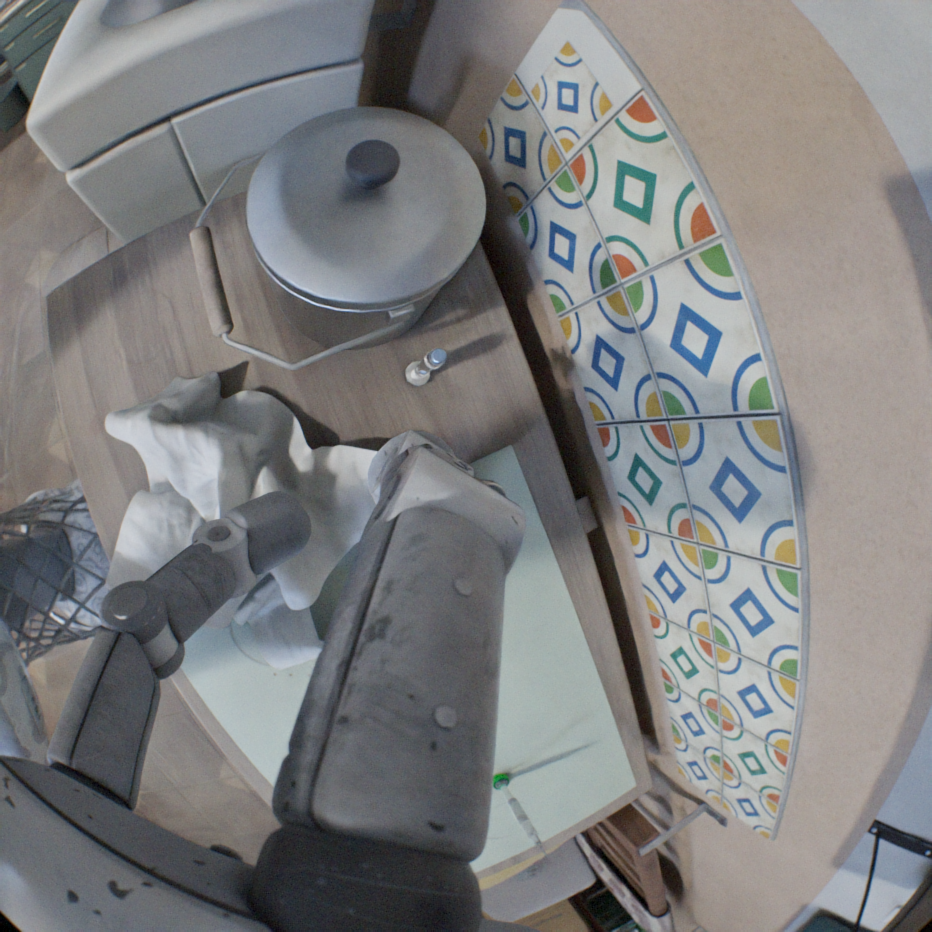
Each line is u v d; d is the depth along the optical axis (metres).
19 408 0.815
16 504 0.815
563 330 0.396
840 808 0.187
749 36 0.109
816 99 0.104
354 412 0.356
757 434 0.233
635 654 0.518
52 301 0.264
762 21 0.094
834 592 0.207
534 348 0.480
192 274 0.310
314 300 0.222
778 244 0.175
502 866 0.410
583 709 0.426
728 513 0.280
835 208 0.132
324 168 0.201
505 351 0.391
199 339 0.316
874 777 0.156
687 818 0.421
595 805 0.443
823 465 0.199
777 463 0.224
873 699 0.172
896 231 0.106
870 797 0.154
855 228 0.127
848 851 0.156
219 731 0.320
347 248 0.208
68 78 0.125
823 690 0.223
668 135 0.193
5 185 0.669
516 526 0.060
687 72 0.159
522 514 0.063
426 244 0.220
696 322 0.247
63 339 0.272
